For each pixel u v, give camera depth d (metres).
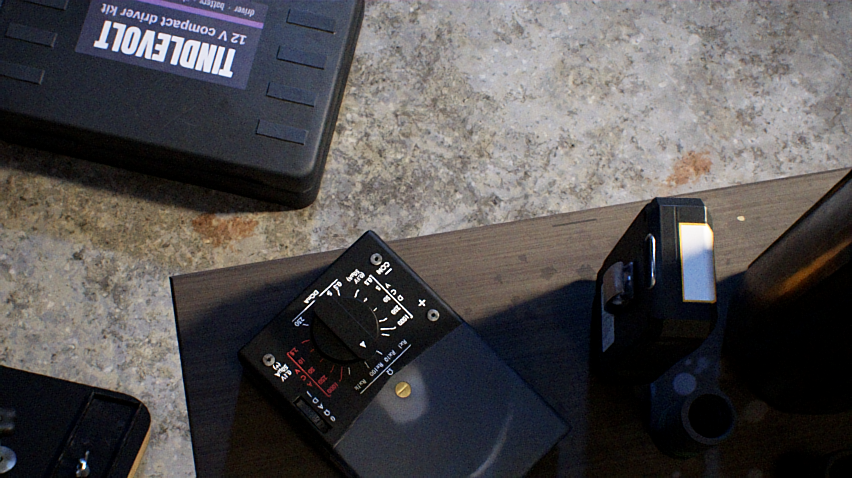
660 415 0.656
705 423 0.651
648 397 0.666
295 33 1.465
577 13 1.616
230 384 0.658
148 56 1.447
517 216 1.536
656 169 1.562
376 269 0.638
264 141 1.426
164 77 1.442
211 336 0.664
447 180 1.544
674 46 1.610
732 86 1.598
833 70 1.611
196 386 0.656
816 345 0.566
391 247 0.683
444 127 1.564
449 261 0.682
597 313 0.669
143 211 1.514
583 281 0.683
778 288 0.587
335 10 1.476
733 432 0.604
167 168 1.483
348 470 0.610
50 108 1.424
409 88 1.576
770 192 0.702
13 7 1.457
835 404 0.623
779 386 0.633
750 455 0.660
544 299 0.679
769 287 0.600
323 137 1.437
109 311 1.478
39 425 1.372
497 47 1.598
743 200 0.700
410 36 1.596
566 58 1.598
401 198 1.535
